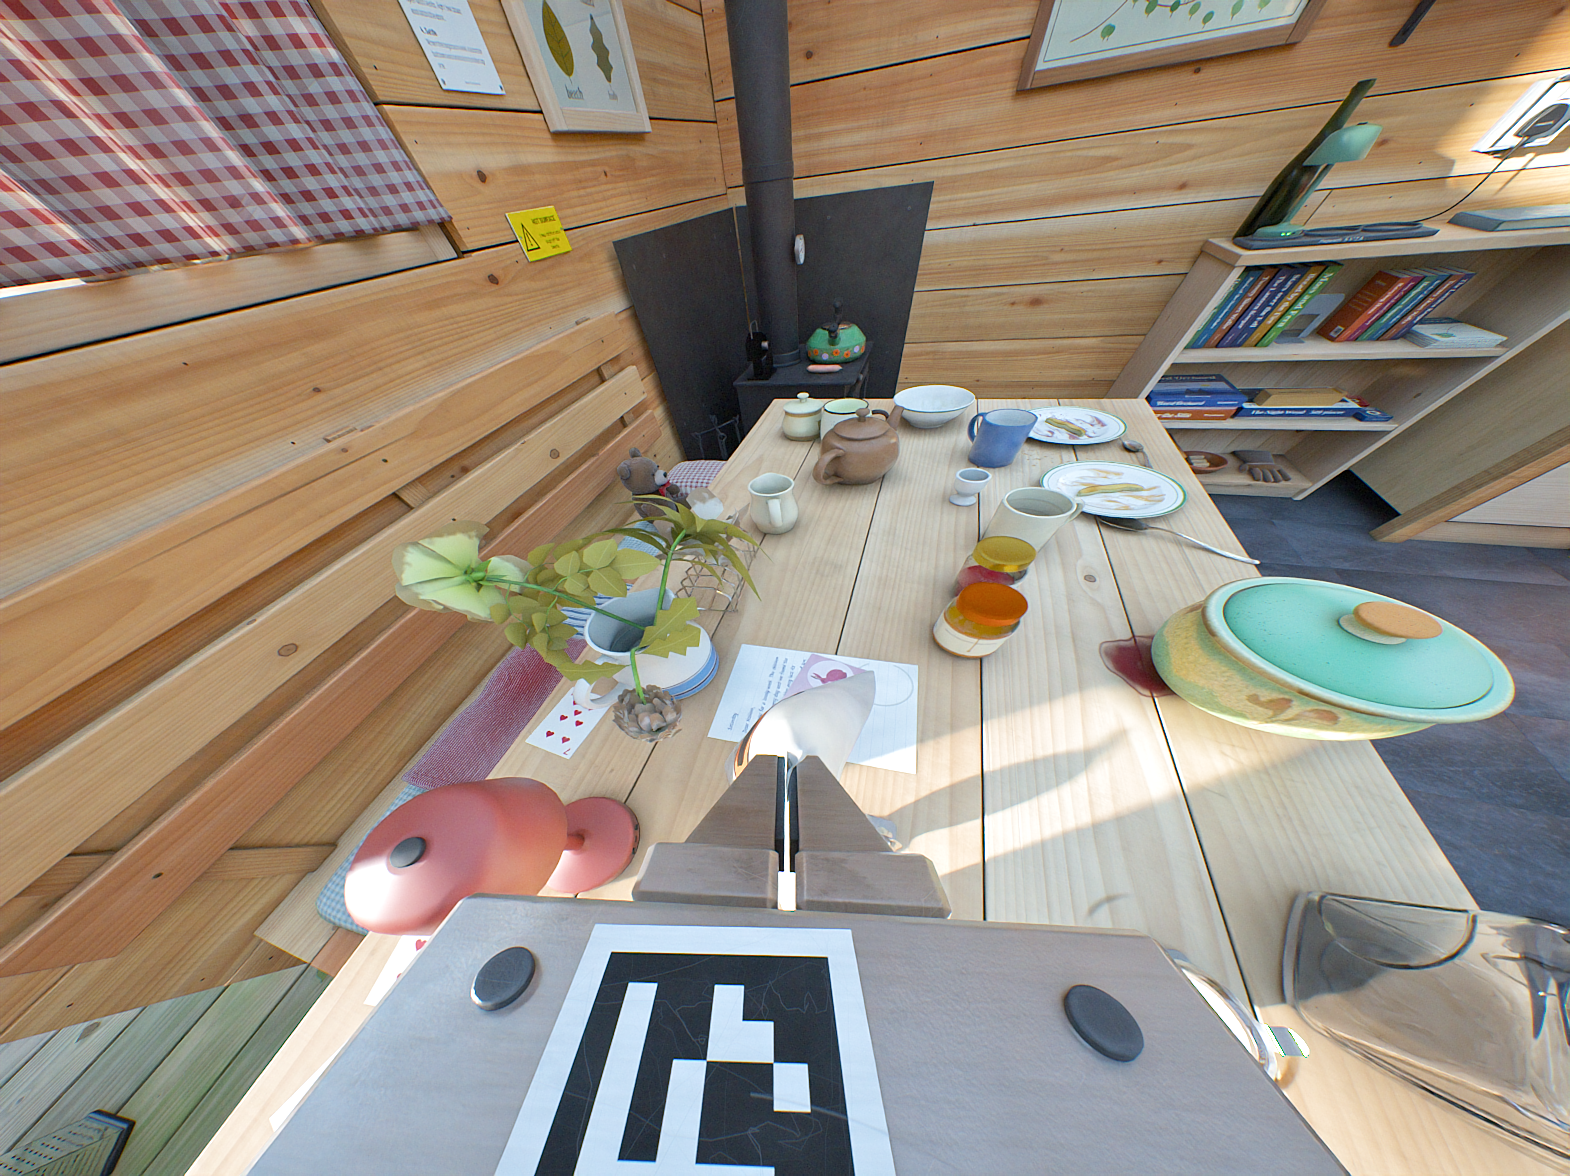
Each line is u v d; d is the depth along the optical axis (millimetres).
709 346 1420
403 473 616
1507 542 1312
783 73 871
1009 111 1083
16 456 362
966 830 352
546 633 403
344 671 601
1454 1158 223
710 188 1274
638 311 1039
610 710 471
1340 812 333
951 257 1370
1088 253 1284
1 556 365
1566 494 1134
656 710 263
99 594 395
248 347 472
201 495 464
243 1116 281
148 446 424
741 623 541
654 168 1027
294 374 512
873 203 1280
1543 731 950
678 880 67
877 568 585
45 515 380
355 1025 307
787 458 833
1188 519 588
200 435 454
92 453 396
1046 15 940
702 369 1408
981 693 440
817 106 1154
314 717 577
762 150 958
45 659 376
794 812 90
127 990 492
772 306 1246
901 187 1235
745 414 1454
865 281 1463
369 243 573
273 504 493
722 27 1074
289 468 500
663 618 330
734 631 533
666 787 404
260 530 487
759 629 531
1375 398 1370
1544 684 1020
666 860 71
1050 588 527
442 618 722
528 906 55
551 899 56
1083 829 344
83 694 420
